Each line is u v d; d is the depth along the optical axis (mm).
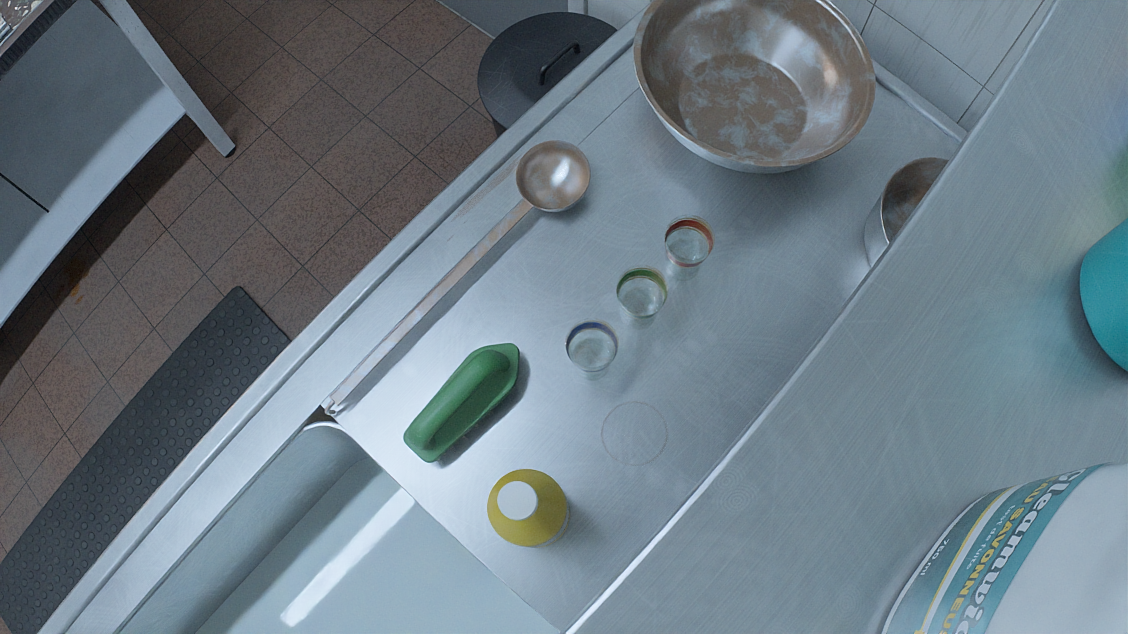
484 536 846
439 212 958
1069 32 402
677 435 874
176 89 1678
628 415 883
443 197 964
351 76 2078
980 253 358
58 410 1808
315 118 2041
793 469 330
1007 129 380
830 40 952
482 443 878
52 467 1759
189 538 850
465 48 2091
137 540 842
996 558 240
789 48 998
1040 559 211
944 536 307
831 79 966
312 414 899
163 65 1591
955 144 978
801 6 952
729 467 332
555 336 914
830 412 337
